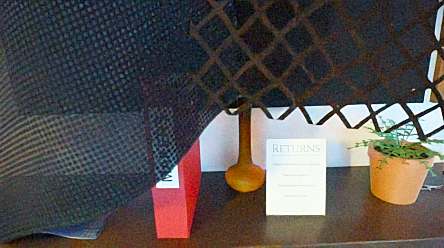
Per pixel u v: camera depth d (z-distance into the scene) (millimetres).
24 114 212
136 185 224
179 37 235
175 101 241
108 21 192
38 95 202
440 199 500
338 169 636
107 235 437
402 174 468
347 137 636
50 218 226
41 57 194
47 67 195
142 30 206
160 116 229
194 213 490
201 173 641
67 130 204
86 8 186
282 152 464
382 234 417
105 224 462
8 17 198
